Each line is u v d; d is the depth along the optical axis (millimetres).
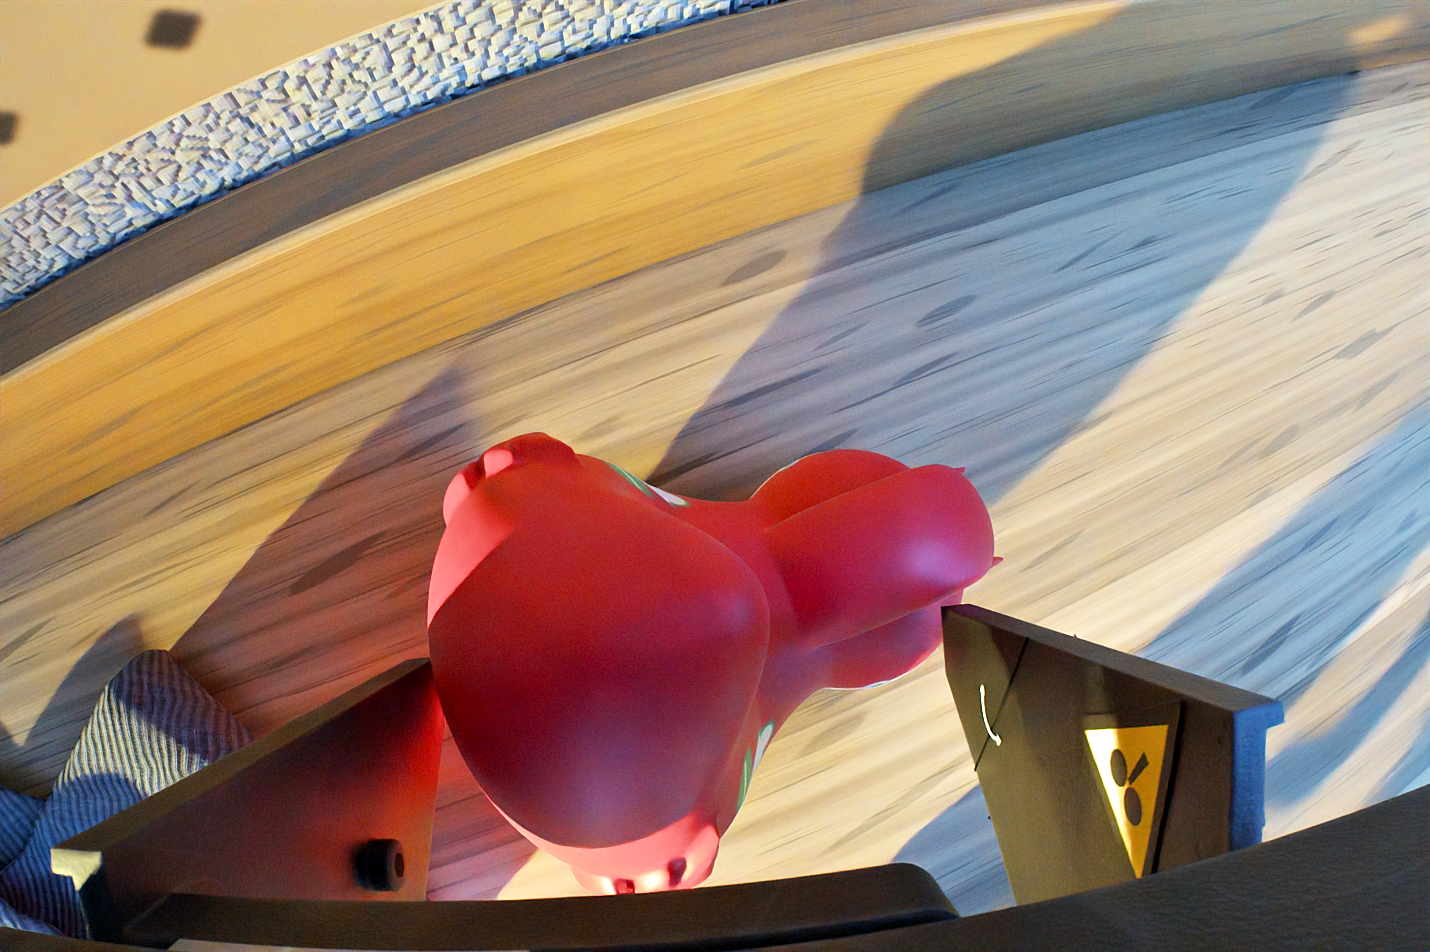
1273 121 209
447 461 182
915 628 129
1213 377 191
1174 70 181
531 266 169
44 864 148
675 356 188
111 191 117
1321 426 190
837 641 124
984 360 190
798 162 169
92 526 176
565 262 173
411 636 174
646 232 174
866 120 161
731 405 186
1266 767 172
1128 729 66
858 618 121
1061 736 81
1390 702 175
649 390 186
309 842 73
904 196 198
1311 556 183
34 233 116
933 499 123
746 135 152
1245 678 176
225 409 169
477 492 114
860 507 122
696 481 182
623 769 93
